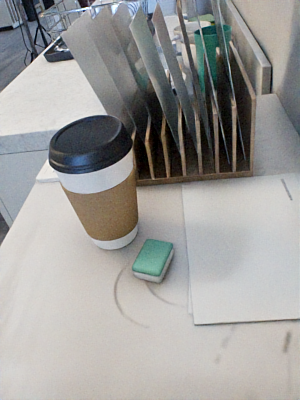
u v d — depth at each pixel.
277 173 0.352
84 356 0.233
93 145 0.243
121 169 0.251
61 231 0.339
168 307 0.252
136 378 0.216
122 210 0.274
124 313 0.254
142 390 0.210
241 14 0.766
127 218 0.283
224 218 0.311
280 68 0.465
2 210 0.749
